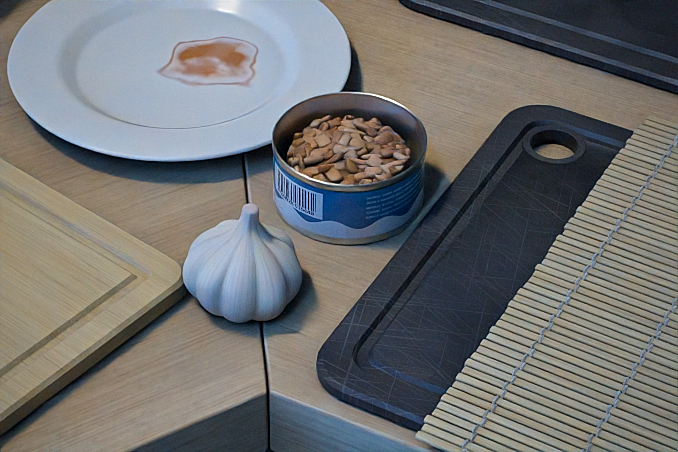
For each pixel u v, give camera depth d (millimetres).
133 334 777
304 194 819
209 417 743
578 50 949
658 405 735
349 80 938
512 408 732
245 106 905
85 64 933
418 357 759
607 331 770
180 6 978
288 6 968
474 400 736
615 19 973
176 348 774
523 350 760
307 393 753
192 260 779
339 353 760
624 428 725
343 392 744
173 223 842
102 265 799
